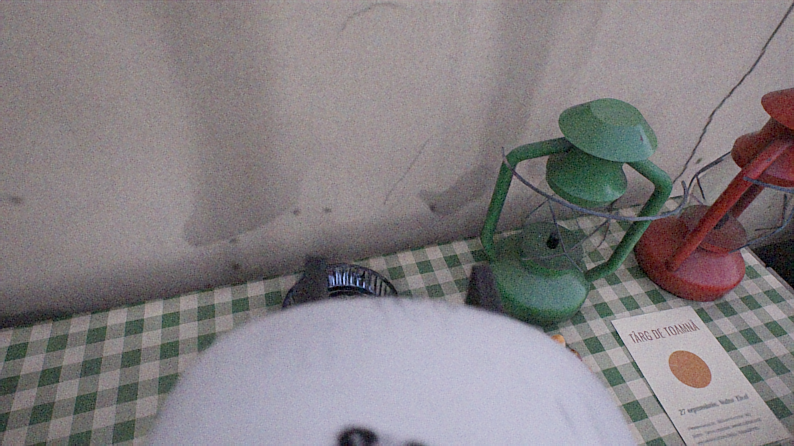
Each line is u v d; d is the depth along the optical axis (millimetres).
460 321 64
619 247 458
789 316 523
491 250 503
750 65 559
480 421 50
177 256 521
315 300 86
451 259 555
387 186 534
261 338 63
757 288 548
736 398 452
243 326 70
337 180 505
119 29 334
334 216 546
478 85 464
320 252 589
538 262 465
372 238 598
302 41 379
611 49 479
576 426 54
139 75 362
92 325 473
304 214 530
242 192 479
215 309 493
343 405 51
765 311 526
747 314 522
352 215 554
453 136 506
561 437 52
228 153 439
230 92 394
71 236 459
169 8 334
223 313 490
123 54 348
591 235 405
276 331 63
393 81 432
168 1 330
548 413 54
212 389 58
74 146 390
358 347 57
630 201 712
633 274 553
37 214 429
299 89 411
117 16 328
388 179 526
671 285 527
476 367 56
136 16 331
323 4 362
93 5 319
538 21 429
